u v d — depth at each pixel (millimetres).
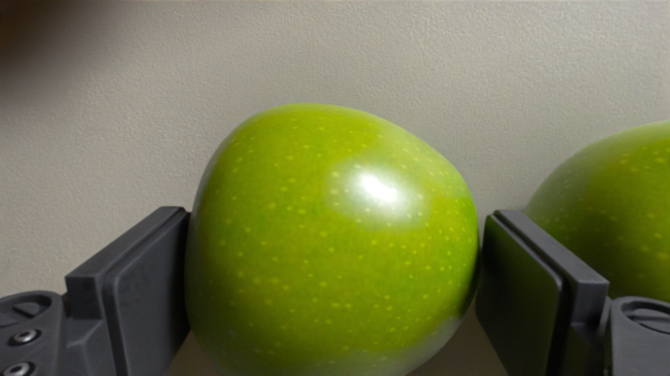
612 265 94
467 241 93
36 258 152
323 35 155
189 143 154
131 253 78
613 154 105
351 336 80
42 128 151
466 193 101
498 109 158
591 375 64
